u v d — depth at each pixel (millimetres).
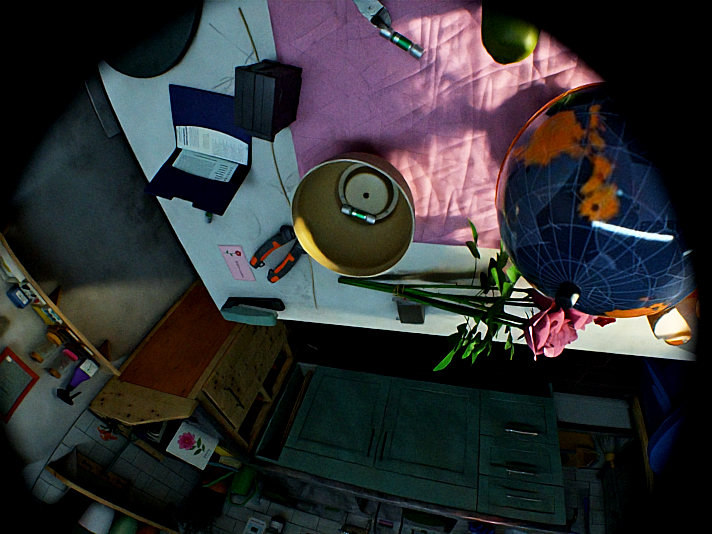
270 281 614
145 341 1739
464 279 520
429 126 371
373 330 2011
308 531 2078
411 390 2037
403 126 380
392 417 1917
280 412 2135
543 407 1797
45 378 1249
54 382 1292
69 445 1358
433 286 482
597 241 183
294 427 1973
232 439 1670
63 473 1280
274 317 667
